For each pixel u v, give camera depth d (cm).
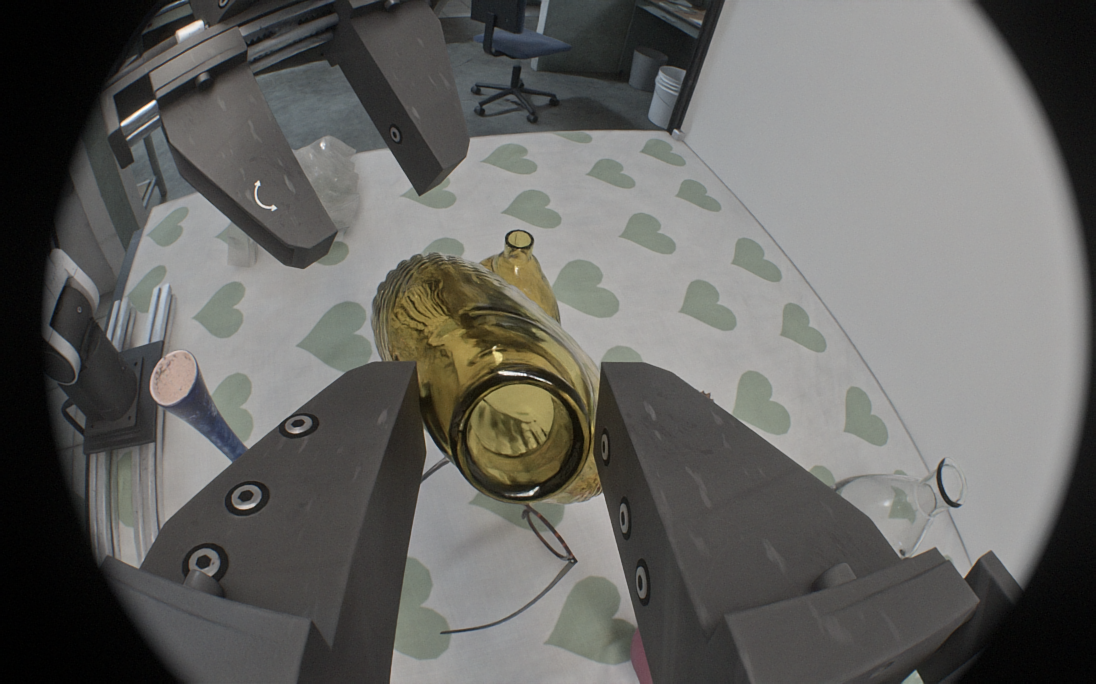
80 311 24.4
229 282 49.8
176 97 9.1
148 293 45.6
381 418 8.1
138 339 41.3
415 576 35.4
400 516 7.9
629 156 81.9
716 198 78.9
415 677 29.6
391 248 58.0
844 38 49.1
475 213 64.7
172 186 185.5
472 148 75.1
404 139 15.0
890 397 57.5
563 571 34.7
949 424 47.6
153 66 8.4
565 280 59.7
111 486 28.9
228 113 10.4
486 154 74.5
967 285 42.8
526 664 32.3
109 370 28.9
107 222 103.1
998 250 37.2
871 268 57.6
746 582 5.1
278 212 11.4
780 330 61.6
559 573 34.6
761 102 68.7
